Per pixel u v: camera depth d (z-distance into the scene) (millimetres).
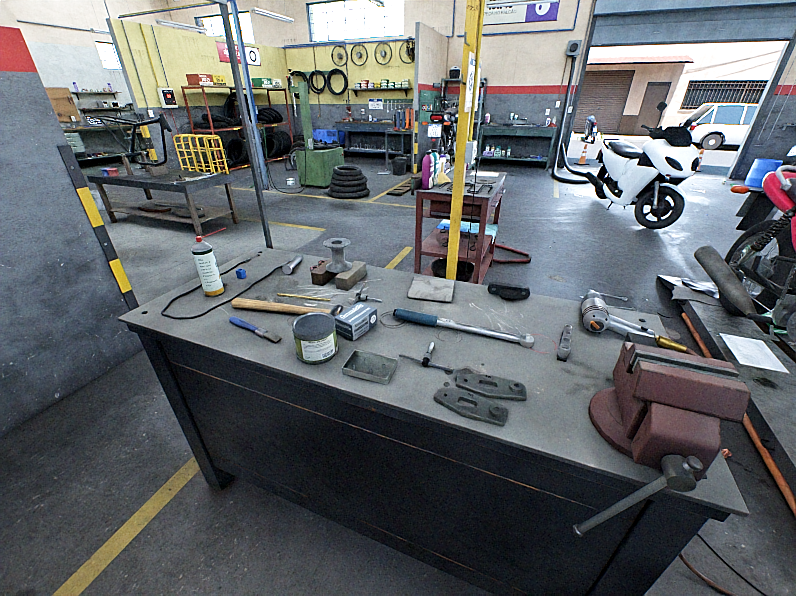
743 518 1280
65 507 1324
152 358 1068
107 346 1976
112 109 9023
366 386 751
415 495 883
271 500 1354
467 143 1936
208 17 9595
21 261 1562
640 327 879
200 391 1069
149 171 4057
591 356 835
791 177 1958
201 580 1123
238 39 4982
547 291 2827
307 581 1122
